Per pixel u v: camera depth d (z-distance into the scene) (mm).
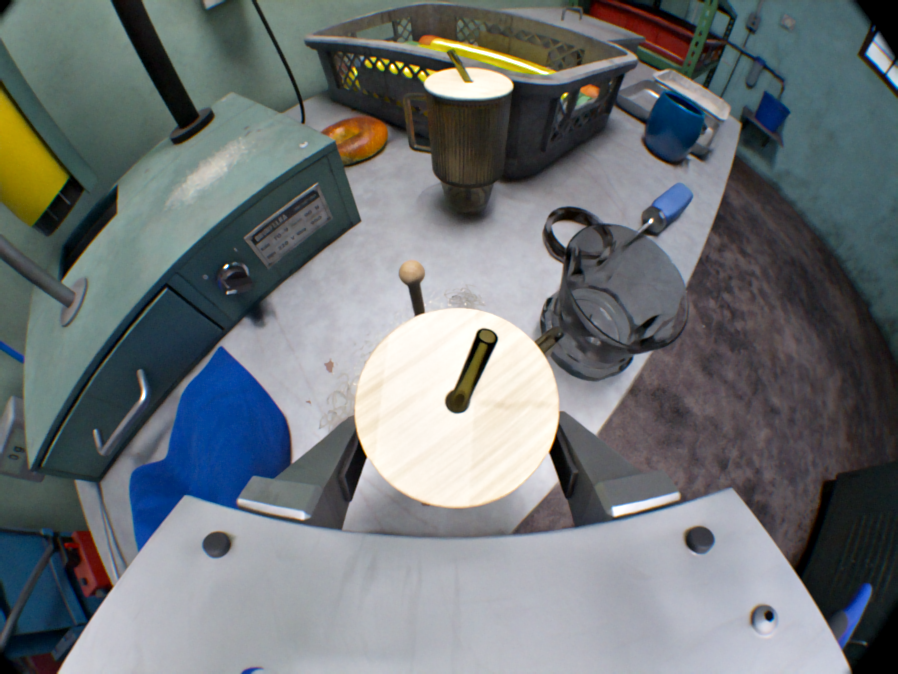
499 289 267
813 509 640
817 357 954
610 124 382
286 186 215
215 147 242
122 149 276
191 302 212
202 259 198
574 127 314
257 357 254
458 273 276
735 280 1182
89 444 174
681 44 499
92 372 160
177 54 241
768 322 1074
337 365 248
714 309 1124
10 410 207
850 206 877
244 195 198
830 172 926
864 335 933
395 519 200
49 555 256
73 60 113
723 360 1026
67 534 402
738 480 815
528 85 203
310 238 273
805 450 780
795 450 797
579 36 296
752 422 899
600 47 289
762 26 657
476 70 197
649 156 349
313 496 67
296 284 282
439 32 445
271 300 277
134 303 168
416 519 199
